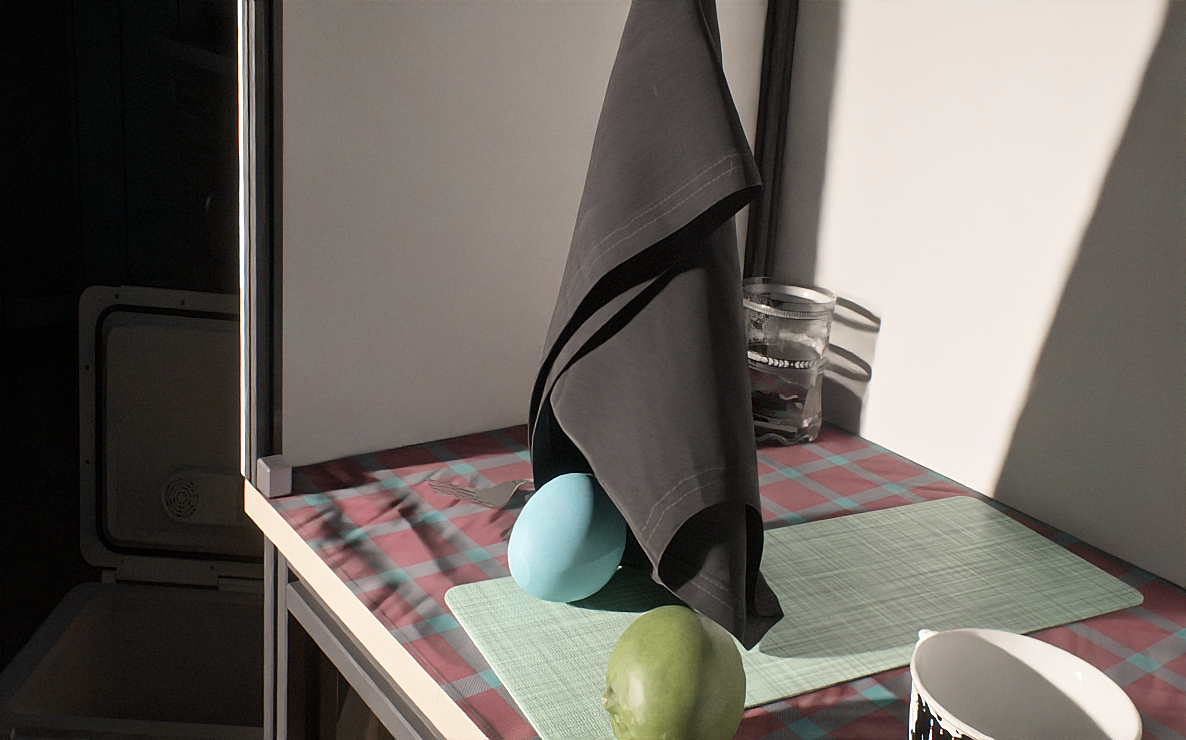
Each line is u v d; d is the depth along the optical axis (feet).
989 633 1.563
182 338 5.207
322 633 2.391
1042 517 2.795
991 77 2.808
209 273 8.498
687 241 1.994
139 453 5.285
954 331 2.952
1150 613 2.413
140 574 5.417
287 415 2.632
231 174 7.961
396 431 2.822
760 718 1.923
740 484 2.026
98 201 10.922
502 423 3.019
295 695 2.611
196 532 5.350
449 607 2.156
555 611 2.171
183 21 8.875
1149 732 2.003
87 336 5.250
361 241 2.656
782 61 3.286
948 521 2.734
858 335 3.205
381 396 2.775
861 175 3.151
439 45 2.675
